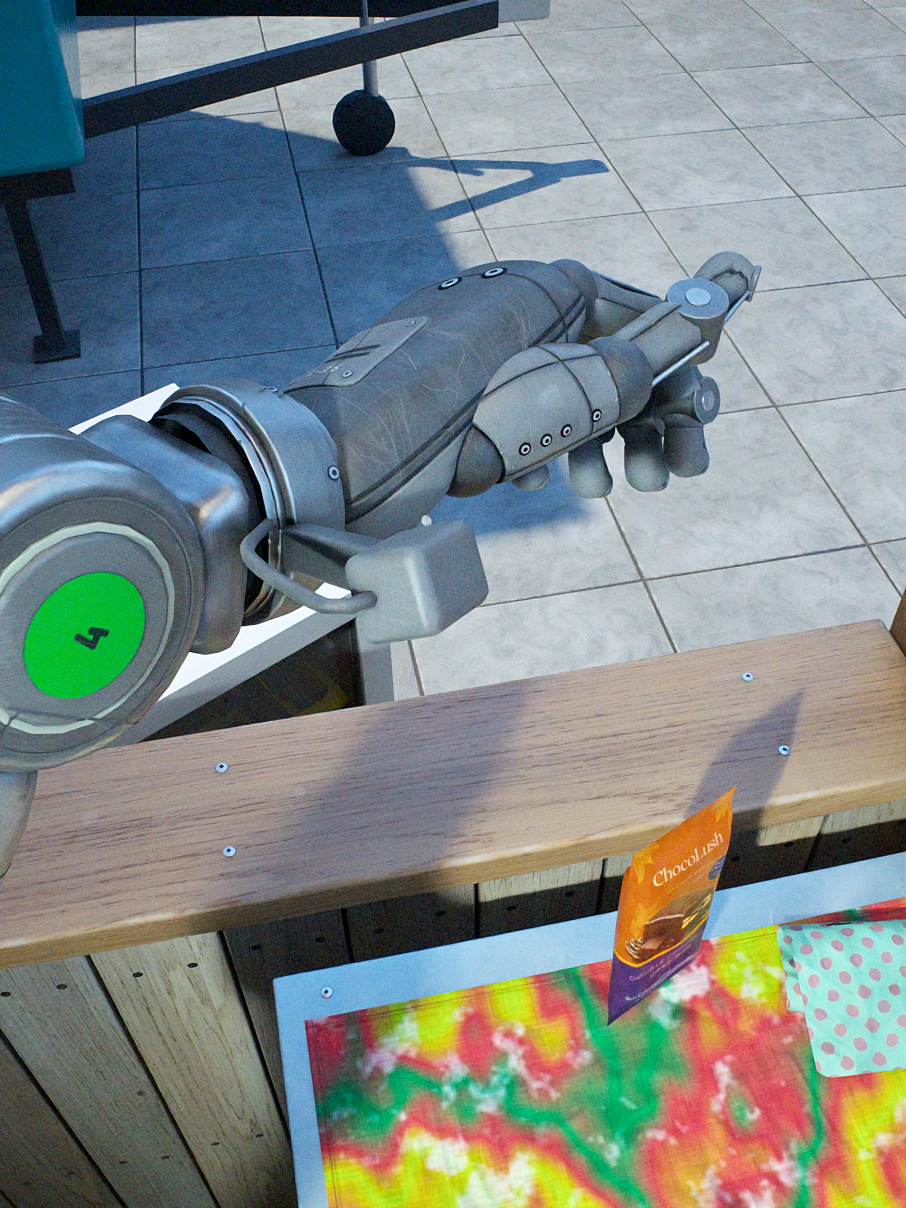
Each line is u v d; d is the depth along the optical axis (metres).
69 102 2.453
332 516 0.301
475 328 0.332
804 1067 0.732
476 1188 0.684
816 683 0.929
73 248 3.433
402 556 0.216
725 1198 0.677
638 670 0.941
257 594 0.302
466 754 0.885
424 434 0.315
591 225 3.481
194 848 0.829
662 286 3.235
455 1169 0.692
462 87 4.218
